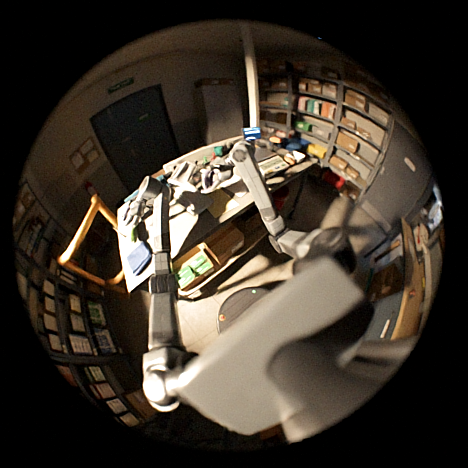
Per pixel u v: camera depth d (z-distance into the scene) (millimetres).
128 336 917
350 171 1294
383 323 224
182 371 112
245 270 1327
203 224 609
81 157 814
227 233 1092
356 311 89
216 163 466
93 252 1357
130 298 1209
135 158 1759
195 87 1215
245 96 1902
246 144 352
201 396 60
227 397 60
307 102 1067
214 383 73
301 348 69
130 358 725
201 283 1074
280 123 1777
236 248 1150
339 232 195
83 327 452
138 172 1999
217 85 1184
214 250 1017
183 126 1858
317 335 91
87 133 634
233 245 1065
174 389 80
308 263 202
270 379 70
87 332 449
